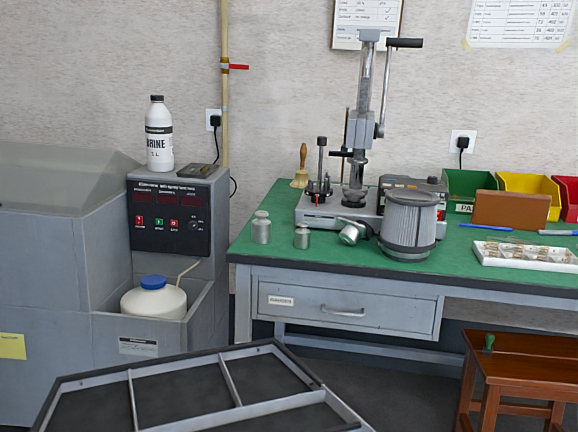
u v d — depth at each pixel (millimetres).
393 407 1998
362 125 1413
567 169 1856
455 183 1837
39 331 1634
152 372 959
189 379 949
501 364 1518
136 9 1890
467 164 1896
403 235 1267
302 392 927
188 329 1573
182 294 1698
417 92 1840
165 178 1713
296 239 1342
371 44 1366
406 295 1304
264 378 959
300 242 1337
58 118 2068
